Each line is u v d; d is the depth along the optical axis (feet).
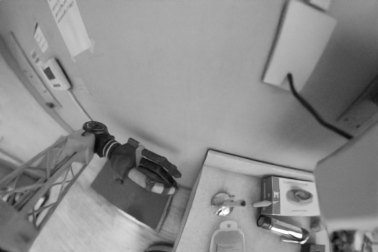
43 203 2.482
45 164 3.709
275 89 0.433
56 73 0.802
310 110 0.257
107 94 0.986
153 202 3.197
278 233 0.564
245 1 0.217
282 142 0.657
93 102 1.246
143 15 0.366
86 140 0.666
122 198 3.239
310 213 0.519
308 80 0.306
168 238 2.517
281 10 0.182
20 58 1.009
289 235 0.503
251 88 0.493
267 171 0.914
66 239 1.872
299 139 0.561
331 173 0.170
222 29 0.339
